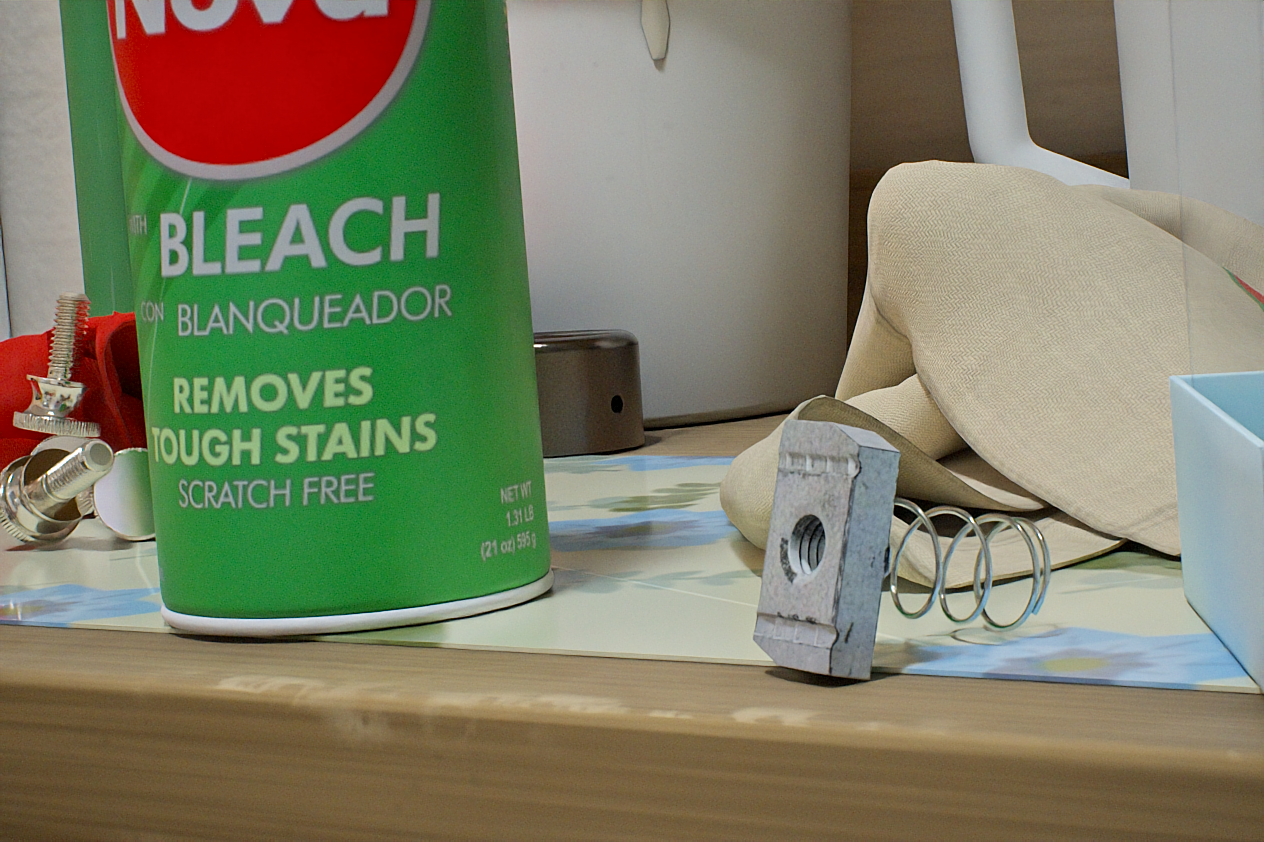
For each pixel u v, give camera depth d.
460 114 0.496
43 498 0.626
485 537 0.500
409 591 0.493
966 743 0.383
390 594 0.492
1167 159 0.736
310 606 0.491
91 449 0.615
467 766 0.432
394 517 0.491
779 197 0.796
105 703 0.476
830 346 0.822
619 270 0.780
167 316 0.498
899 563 0.487
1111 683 0.405
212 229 0.490
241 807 0.461
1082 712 0.390
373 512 0.490
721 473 0.674
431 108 0.492
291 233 0.486
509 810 0.429
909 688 0.414
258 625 0.494
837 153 0.819
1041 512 0.538
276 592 0.492
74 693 0.480
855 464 0.421
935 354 0.570
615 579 0.528
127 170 0.505
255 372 0.489
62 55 1.149
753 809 0.403
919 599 0.482
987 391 0.558
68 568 0.599
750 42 0.784
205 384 0.494
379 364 0.489
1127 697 0.397
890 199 0.581
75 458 0.616
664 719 0.411
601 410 0.736
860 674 0.421
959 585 0.485
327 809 0.450
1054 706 0.395
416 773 0.438
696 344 0.788
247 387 0.490
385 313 0.489
